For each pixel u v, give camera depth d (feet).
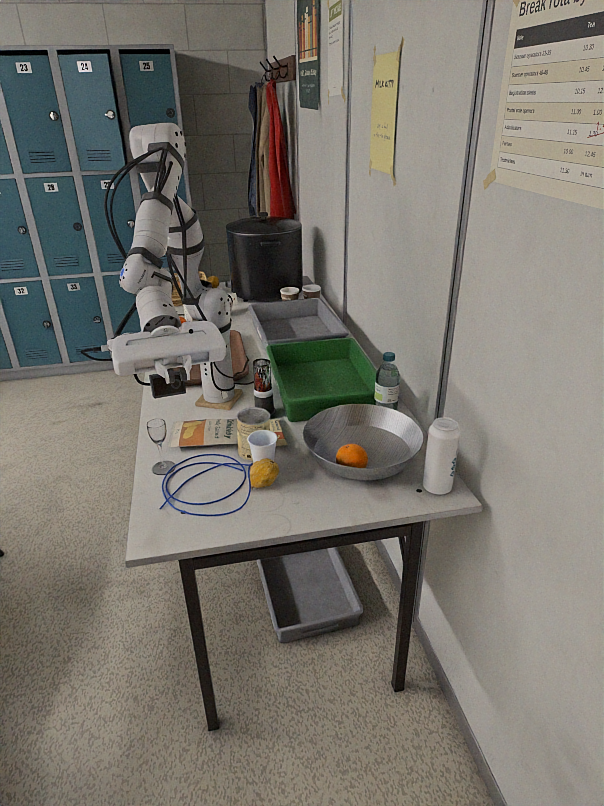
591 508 2.904
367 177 5.812
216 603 6.327
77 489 8.242
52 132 9.524
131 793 4.611
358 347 5.844
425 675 5.490
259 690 5.388
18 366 11.363
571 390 2.953
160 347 3.209
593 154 2.575
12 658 5.756
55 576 6.739
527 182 3.093
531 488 3.439
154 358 3.157
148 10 10.168
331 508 3.948
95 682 5.499
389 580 6.572
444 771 4.709
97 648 5.840
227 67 10.843
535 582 3.518
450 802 4.503
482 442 3.997
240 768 4.765
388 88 4.923
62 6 9.896
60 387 11.200
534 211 3.090
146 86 9.474
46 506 7.910
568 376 2.964
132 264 3.595
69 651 5.815
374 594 6.393
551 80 2.796
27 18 9.879
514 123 3.149
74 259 10.575
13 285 10.591
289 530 3.757
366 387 5.541
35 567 6.877
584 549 2.999
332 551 6.783
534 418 3.321
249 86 11.074
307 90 7.867
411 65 4.441
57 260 10.524
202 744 4.949
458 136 3.829
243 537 3.707
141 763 4.818
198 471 4.374
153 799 4.568
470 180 3.717
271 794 4.582
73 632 6.022
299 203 9.389
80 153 9.747
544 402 3.203
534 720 3.727
